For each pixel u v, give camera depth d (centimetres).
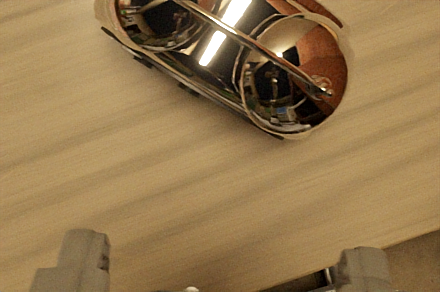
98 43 60.3
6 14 60.0
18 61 60.2
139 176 61.0
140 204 61.2
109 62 60.4
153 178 61.1
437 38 60.8
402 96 61.1
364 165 61.4
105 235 28.7
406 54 60.9
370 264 27.9
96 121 60.7
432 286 142.0
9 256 61.2
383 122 61.2
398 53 60.8
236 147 61.0
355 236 61.7
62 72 60.4
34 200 61.0
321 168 61.3
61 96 60.5
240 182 61.2
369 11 60.6
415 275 141.8
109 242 61.3
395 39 60.8
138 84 60.5
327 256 61.8
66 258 27.3
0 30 60.0
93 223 61.2
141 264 61.5
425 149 61.4
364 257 28.2
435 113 61.2
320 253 61.7
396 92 61.0
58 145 60.7
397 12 60.6
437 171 61.5
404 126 61.2
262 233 61.5
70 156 60.8
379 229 61.7
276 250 61.6
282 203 61.4
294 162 61.2
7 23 60.0
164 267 61.5
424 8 60.6
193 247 61.5
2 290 61.4
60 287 25.8
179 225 61.3
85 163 60.9
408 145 61.3
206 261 61.6
